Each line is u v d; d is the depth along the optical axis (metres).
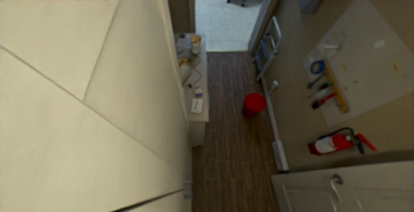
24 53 0.068
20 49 0.067
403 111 0.800
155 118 0.300
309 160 1.448
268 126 2.141
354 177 0.876
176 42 1.560
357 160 1.021
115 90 0.155
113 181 0.137
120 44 0.166
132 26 0.198
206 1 3.391
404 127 0.798
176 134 0.593
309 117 1.441
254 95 2.022
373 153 0.931
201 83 1.345
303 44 1.518
